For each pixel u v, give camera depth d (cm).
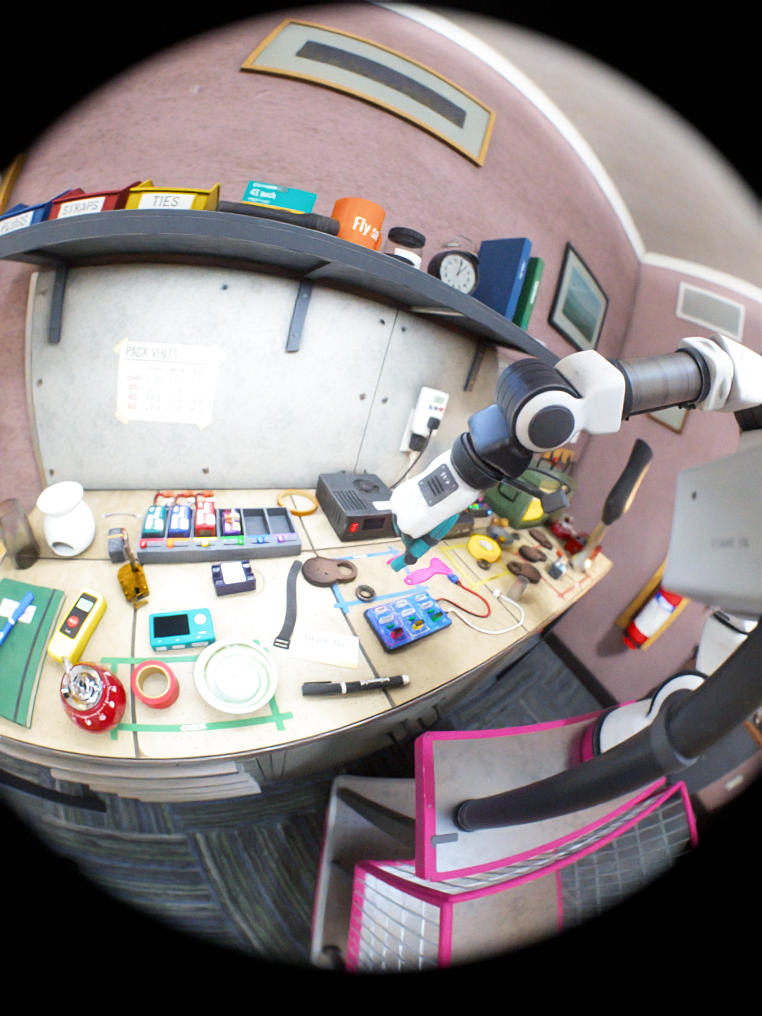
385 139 31.4
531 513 78.4
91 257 23.6
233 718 22.8
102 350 33.7
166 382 43.4
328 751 44.3
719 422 65.8
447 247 41.1
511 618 47.2
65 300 24.4
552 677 126.6
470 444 27.6
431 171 39.0
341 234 31.1
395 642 37.0
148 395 42.7
